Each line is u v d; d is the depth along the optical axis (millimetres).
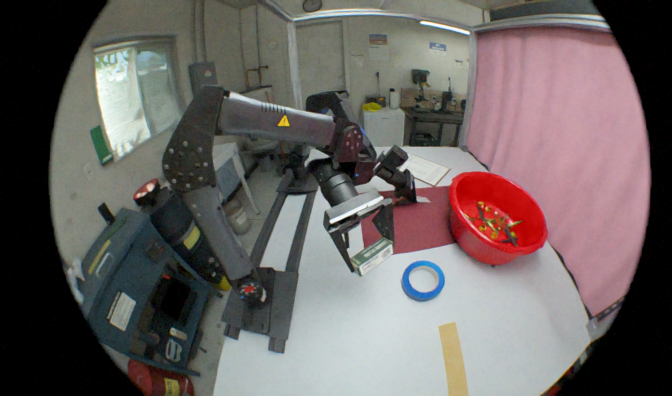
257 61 2101
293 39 753
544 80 364
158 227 719
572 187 304
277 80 2296
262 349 252
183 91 1108
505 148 716
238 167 1473
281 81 2309
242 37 1845
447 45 1921
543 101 407
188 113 124
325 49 2109
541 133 457
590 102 167
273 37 1914
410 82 2307
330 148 292
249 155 2585
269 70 2200
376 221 343
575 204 277
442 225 571
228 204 1610
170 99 972
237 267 246
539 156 480
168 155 122
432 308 338
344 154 305
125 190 589
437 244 507
